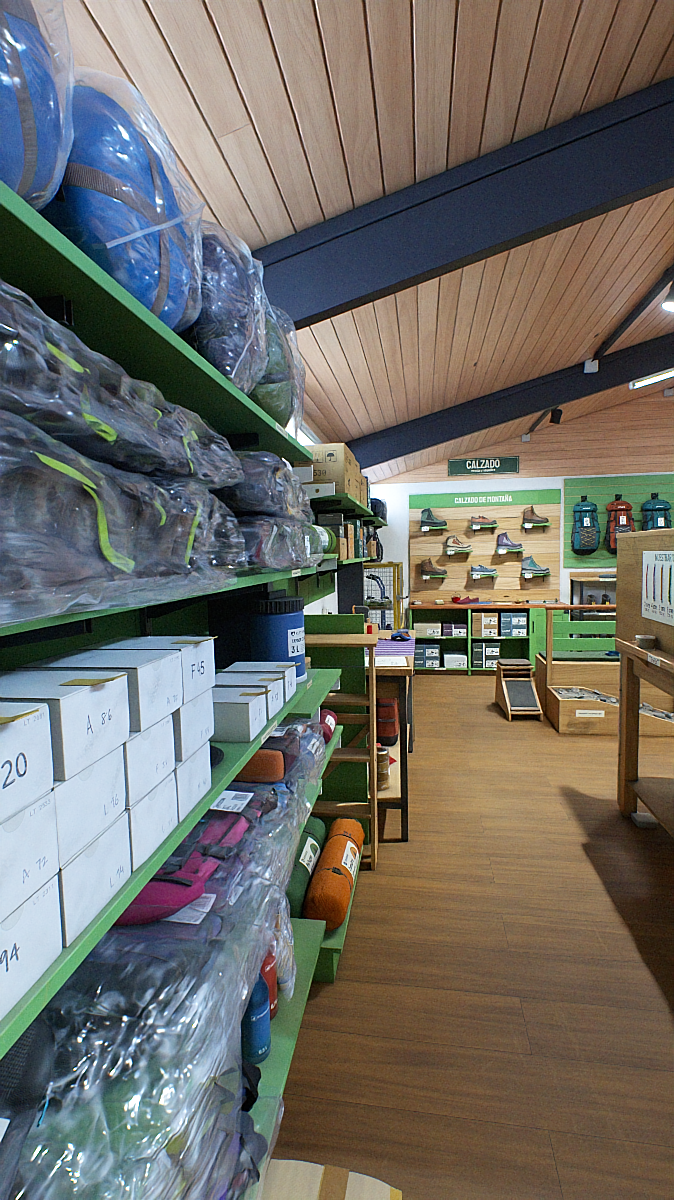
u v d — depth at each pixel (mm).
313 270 1438
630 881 2181
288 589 2510
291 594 2566
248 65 950
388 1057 1447
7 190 388
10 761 395
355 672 2439
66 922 454
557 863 2317
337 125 1135
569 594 5928
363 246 1413
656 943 1838
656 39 1150
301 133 1125
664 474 5659
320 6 887
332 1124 1280
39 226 420
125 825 546
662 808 2385
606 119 1295
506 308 2339
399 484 6114
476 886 2172
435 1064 1424
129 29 839
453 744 3765
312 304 1446
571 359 3445
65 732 454
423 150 1273
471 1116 1291
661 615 2180
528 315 2492
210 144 1088
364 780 2476
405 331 2271
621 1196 1125
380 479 6085
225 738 949
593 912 2001
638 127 1292
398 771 2834
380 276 1413
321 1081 1385
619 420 5701
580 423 5765
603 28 1085
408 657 2683
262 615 1335
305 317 1453
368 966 1766
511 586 5996
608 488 5756
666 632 2146
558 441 5813
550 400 3652
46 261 458
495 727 4103
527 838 2522
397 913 2021
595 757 3473
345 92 1059
